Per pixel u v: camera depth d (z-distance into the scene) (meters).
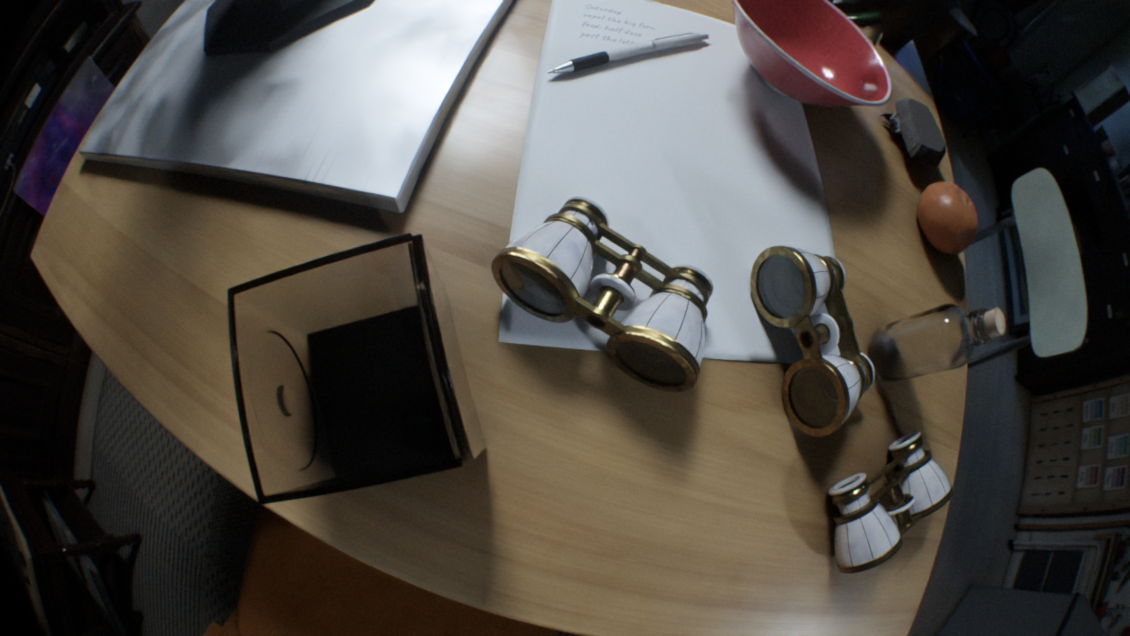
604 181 0.239
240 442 0.163
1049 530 0.949
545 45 0.260
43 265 0.125
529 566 0.181
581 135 0.245
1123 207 0.687
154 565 0.552
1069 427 1.032
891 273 0.272
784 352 0.235
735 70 0.291
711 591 0.193
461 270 0.211
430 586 0.168
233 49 0.193
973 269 1.415
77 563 0.268
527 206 0.226
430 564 0.172
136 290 0.161
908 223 0.293
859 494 0.196
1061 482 0.966
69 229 0.144
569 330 0.214
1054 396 1.184
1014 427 1.276
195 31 0.195
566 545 0.187
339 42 0.214
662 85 0.269
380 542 0.169
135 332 0.156
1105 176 0.808
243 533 0.688
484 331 0.206
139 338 0.156
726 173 0.259
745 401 0.223
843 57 0.275
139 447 0.641
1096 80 0.712
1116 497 0.573
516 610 0.173
